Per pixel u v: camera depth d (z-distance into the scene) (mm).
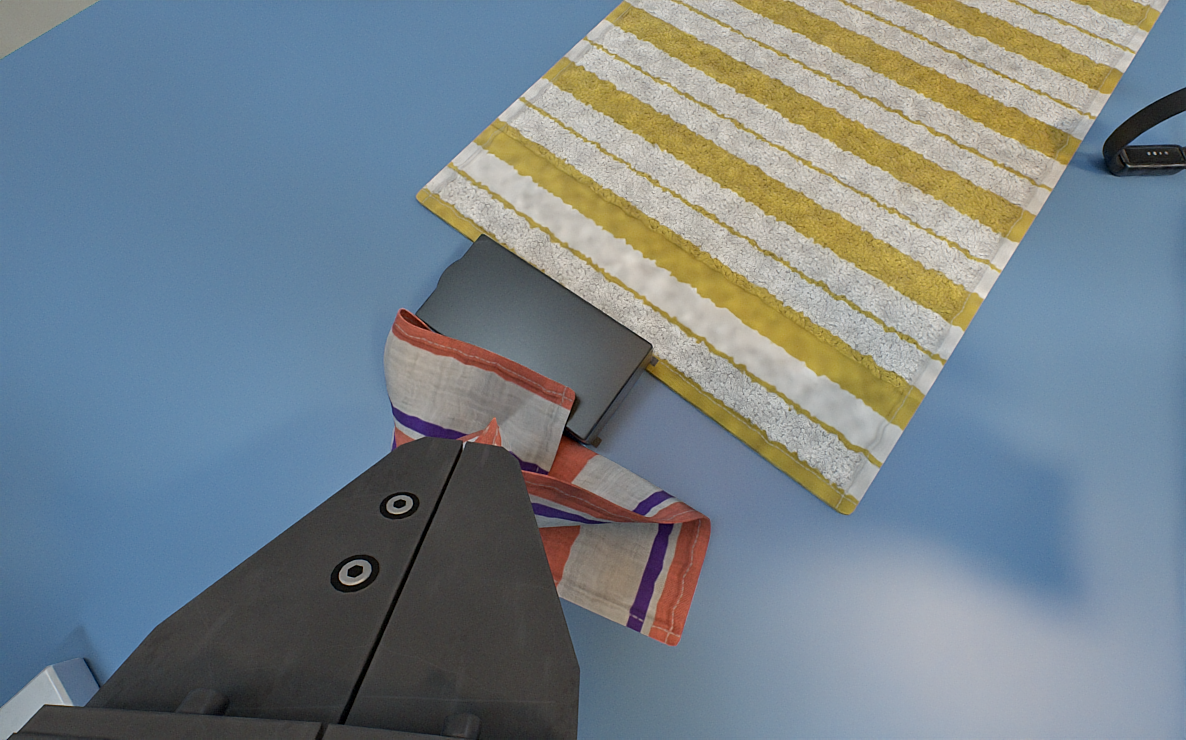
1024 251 263
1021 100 291
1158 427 230
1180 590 208
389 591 87
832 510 224
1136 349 243
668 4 329
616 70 311
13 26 671
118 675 69
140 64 335
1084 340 246
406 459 119
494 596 90
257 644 76
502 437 159
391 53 329
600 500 161
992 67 300
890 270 258
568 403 212
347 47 333
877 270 258
